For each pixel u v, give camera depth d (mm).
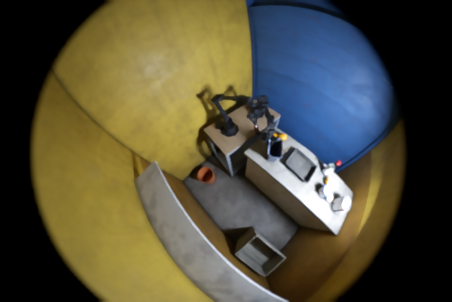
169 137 1152
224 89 1242
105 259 93
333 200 572
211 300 186
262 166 926
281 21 419
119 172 516
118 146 678
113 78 409
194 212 1185
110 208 283
